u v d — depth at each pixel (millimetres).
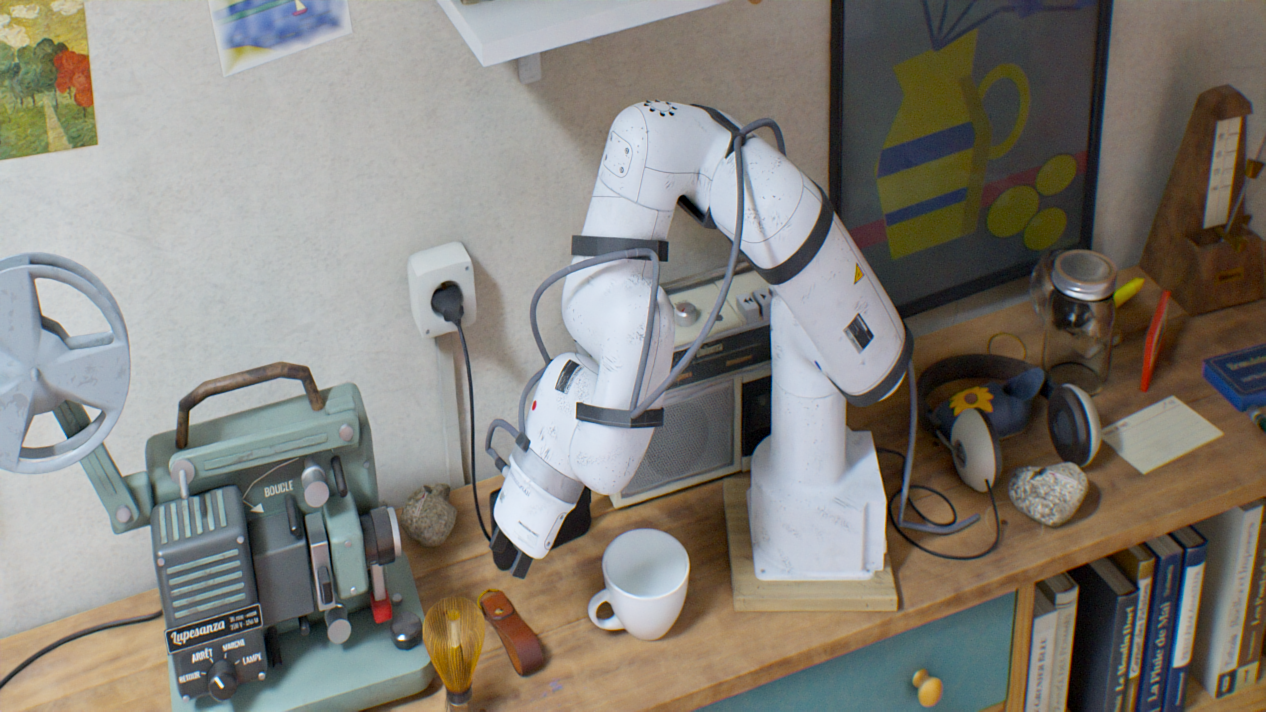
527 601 1624
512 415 1794
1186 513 1618
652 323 1328
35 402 1337
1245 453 1671
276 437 1442
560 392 1405
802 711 1572
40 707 1586
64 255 1556
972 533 1624
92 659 1634
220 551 1409
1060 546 1592
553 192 1702
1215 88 1830
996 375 1820
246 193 1591
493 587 1647
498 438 1800
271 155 1584
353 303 1676
